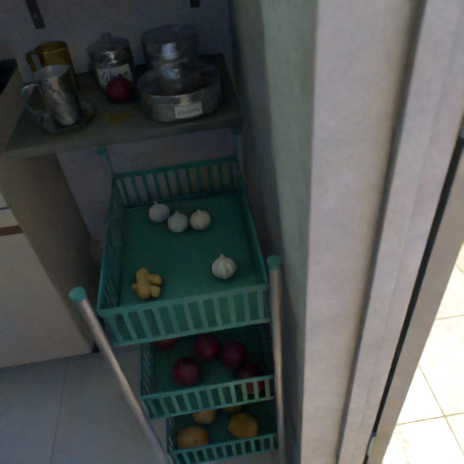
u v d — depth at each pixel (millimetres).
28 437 1266
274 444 1101
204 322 705
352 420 822
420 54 359
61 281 1190
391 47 364
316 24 344
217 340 984
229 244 869
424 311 630
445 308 1462
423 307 624
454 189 482
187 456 1047
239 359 941
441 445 1153
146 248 882
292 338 879
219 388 851
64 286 1206
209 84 894
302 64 403
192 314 752
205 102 901
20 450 1241
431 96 386
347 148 425
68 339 1289
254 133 967
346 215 485
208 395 864
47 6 1046
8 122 1018
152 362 997
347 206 476
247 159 1223
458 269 1578
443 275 576
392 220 483
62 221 1272
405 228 494
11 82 1070
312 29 354
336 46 357
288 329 919
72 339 1292
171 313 678
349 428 845
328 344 656
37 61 1125
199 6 1085
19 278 1100
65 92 894
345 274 553
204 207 961
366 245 522
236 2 917
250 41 806
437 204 525
